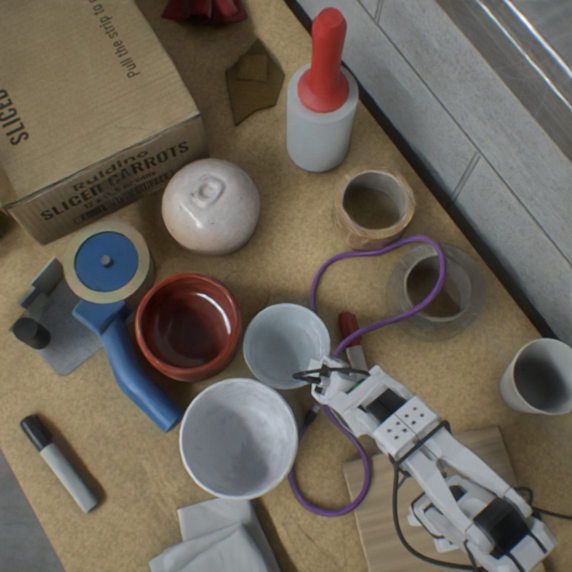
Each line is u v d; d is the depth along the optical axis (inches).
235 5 40.06
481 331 34.84
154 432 33.38
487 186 33.57
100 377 34.11
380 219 36.50
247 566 30.76
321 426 33.50
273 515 32.35
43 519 32.25
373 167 35.26
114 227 34.16
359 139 37.80
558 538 32.12
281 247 36.04
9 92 32.96
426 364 34.36
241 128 37.95
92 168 32.03
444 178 37.06
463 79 30.38
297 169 37.28
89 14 34.19
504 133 29.88
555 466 33.02
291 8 42.56
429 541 31.53
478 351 34.56
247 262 35.80
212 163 34.35
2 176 31.69
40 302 34.46
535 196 30.43
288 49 39.36
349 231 34.50
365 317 35.02
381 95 38.25
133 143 32.24
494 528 22.18
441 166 36.61
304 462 33.02
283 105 38.36
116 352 32.75
